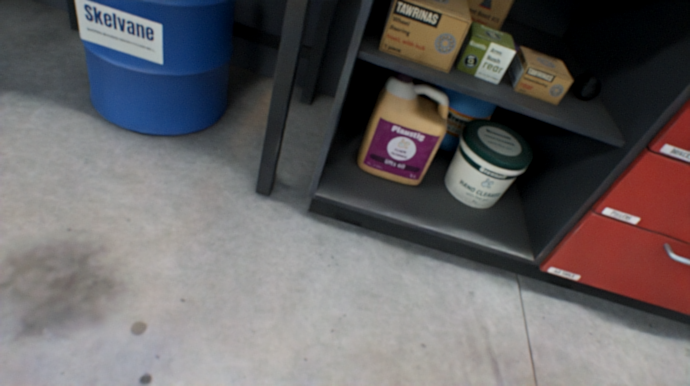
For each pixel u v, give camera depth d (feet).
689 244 3.230
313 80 4.810
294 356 2.809
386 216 3.527
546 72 2.888
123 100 3.680
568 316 3.763
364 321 3.150
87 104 3.972
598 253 3.402
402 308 3.329
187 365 2.576
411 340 3.146
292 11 2.713
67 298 2.655
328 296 3.218
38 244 2.854
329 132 3.071
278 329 2.914
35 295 2.613
